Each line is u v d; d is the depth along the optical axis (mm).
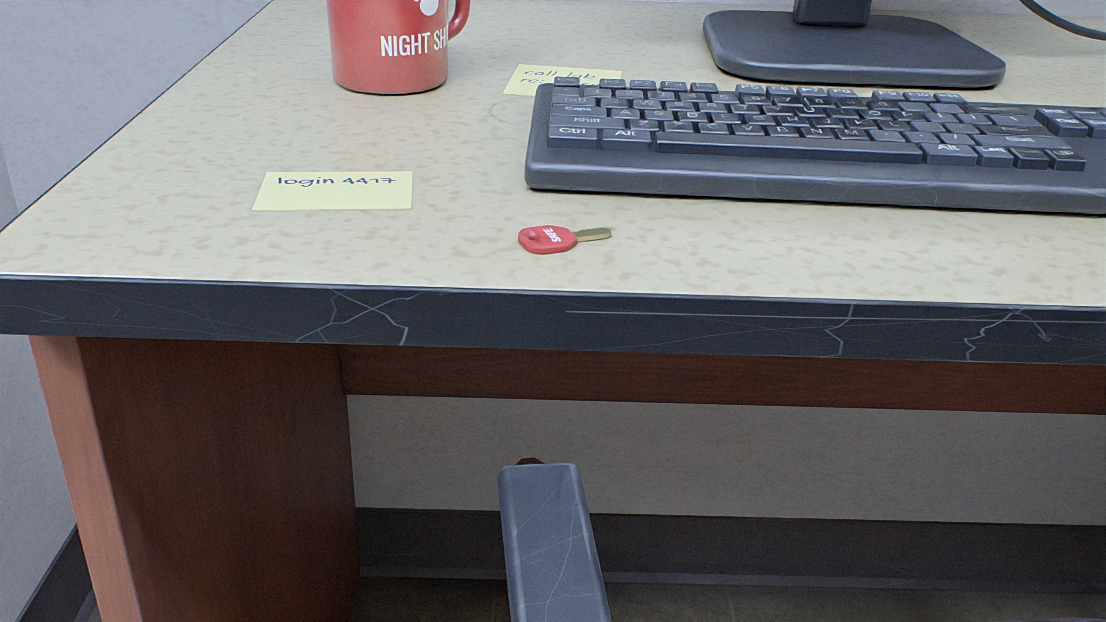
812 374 1099
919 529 1261
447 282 413
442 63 652
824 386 1107
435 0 624
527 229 454
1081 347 423
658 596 1262
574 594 354
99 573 528
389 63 626
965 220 492
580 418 1177
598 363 1091
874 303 412
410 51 626
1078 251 464
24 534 1075
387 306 411
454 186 507
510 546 376
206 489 650
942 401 1118
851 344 422
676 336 419
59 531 1155
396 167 528
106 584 532
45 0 935
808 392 1111
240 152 539
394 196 491
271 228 453
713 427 1185
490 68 707
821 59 701
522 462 442
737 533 1262
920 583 1294
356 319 414
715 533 1262
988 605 1269
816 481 1226
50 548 1135
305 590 956
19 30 949
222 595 691
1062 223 493
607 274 425
